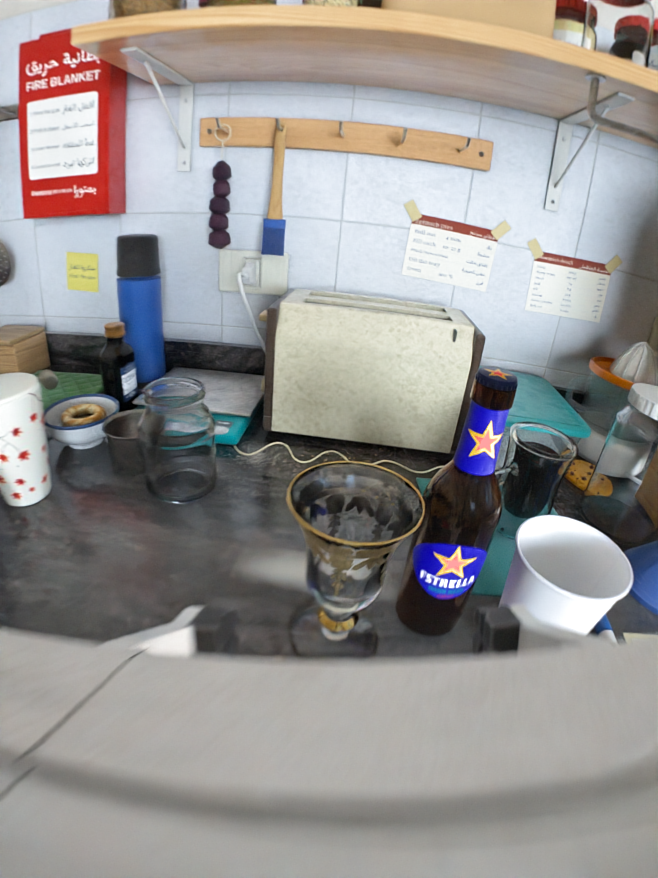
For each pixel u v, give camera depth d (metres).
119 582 0.372
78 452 0.551
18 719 0.054
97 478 0.505
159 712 0.061
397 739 0.056
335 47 0.416
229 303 0.761
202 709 0.063
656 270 0.639
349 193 0.651
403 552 0.447
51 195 0.620
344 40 0.393
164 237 0.710
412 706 0.064
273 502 0.502
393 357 0.558
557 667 0.070
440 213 0.651
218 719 0.060
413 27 0.350
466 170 0.612
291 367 0.579
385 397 0.586
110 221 0.700
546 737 0.052
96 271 0.747
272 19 0.356
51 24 0.518
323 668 0.077
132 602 0.355
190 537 0.436
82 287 0.764
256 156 0.632
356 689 0.069
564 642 0.096
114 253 0.729
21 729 0.052
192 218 0.690
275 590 0.388
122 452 0.507
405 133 0.541
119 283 0.650
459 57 0.398
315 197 0.659
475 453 0.275
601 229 0.624
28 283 0.767
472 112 0.566
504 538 0.474
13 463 0.406
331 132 0.592
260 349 0.776
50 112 0.549
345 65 0.477
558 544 0.324
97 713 0.059
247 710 0.063
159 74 0.519
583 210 0.614
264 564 0.415
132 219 0.696
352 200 0.656
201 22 0.360
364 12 0.346
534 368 0.759
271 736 0.057
